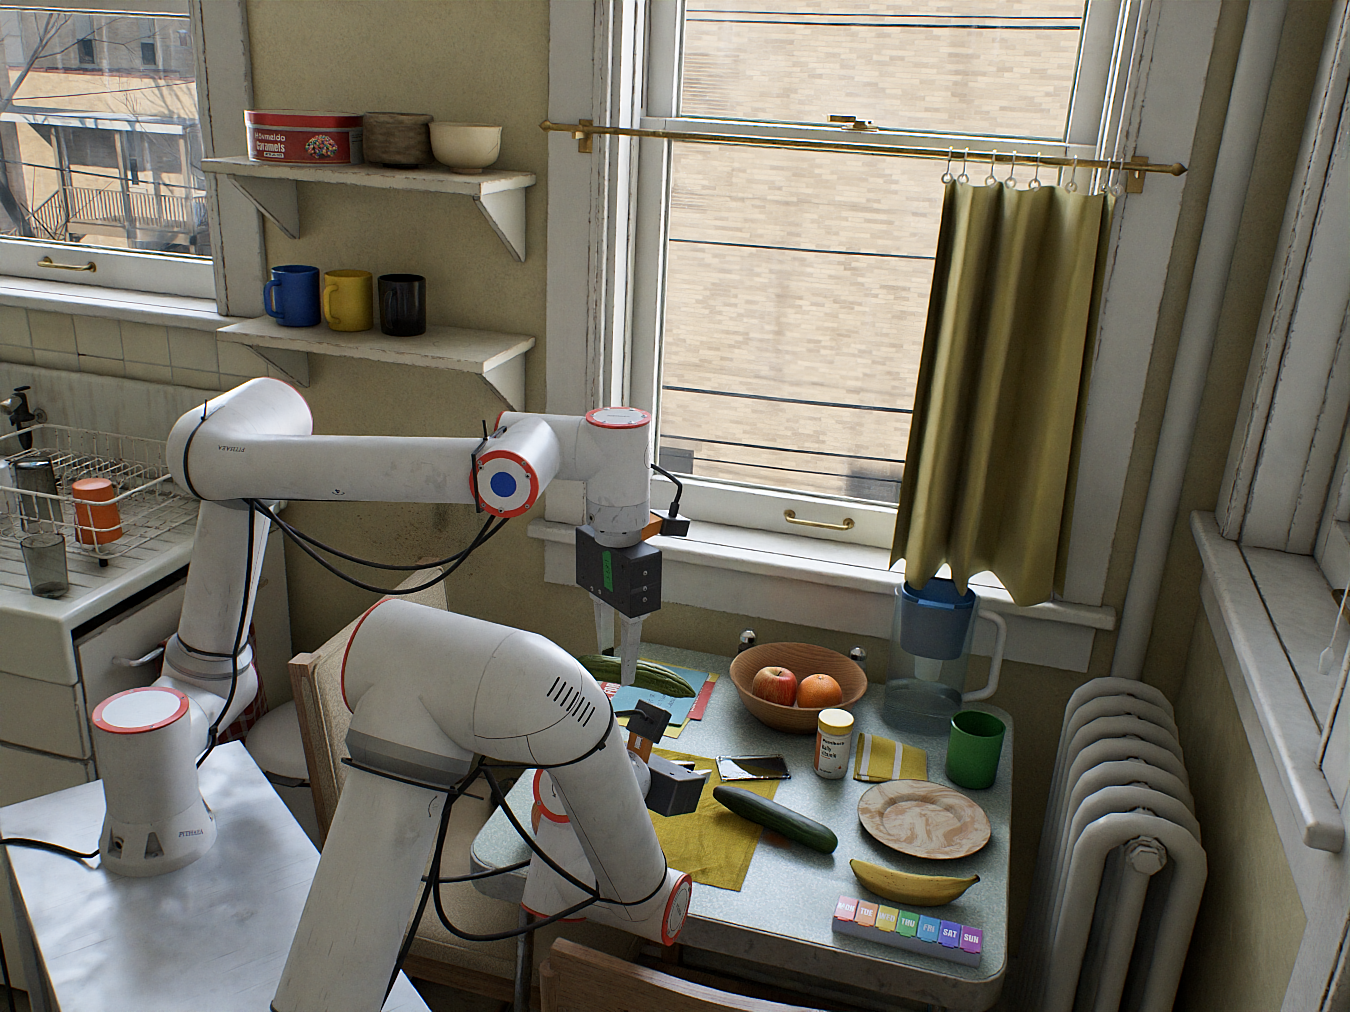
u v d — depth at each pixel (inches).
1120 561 75.87
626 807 43.78
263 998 53.26
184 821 61.36
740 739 74.03
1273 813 50.07
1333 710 43.84
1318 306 61.32
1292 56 63.92
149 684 79.25
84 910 58.03
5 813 64.90
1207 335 67.32
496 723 39.11
